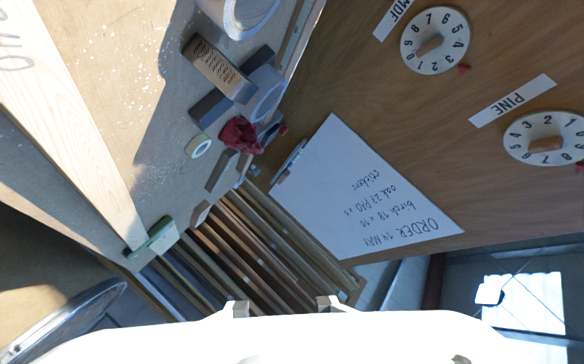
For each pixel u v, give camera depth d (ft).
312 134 2.997
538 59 1.544
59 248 3.191
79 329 3.633
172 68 1.195
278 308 9.427
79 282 3.033
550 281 12.756
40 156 1.015
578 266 12.116
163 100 1.311
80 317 3.199
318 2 1.607
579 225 1.970
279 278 9.814
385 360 0.370
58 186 1.208
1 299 2.603
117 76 1.003
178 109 1.470
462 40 1.645
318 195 3.685
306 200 3.973
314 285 10.147
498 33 1.569
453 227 2.605
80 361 0.388
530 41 1.518
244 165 3.488
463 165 2.168
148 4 0.895
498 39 1.584
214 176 2.927
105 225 1.859
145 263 3.769
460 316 0.468
